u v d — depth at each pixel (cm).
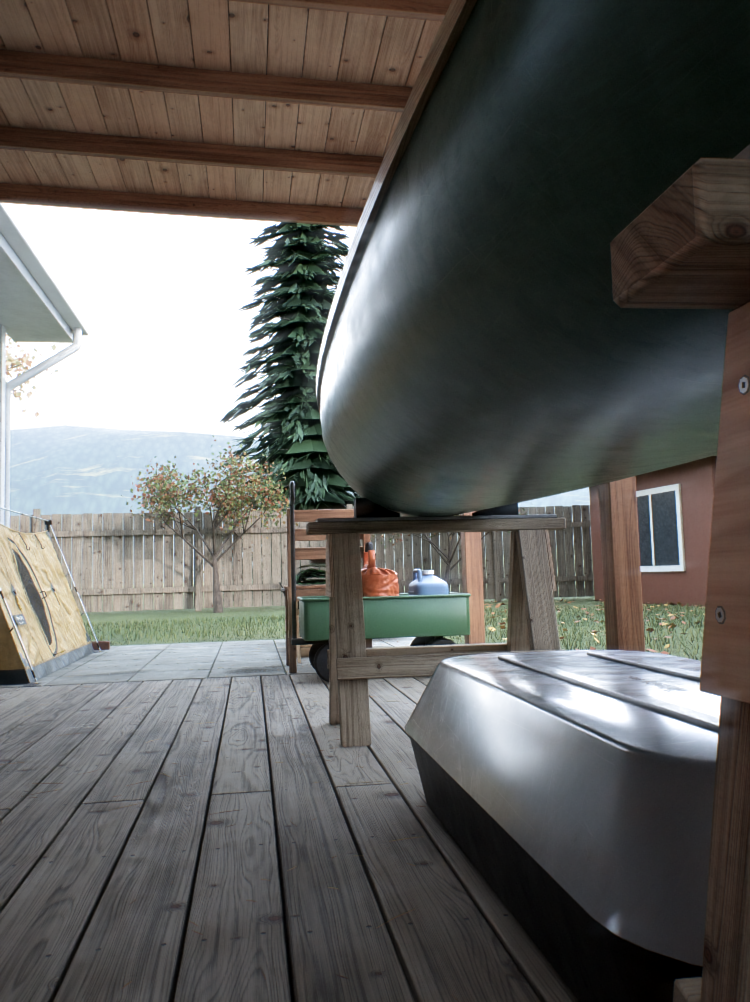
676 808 82.8
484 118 76.0
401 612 404.2
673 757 86.4
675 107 57.9
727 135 56.6
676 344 80.7
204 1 299.0
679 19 53.9
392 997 103.5
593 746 98.8
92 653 602.3
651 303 43.1
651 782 86.3
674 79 56.6
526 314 88.7
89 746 264.1
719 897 48.8
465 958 113.2
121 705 348.1
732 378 44.3
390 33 315.1
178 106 364.3
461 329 101.2
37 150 385.2
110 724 303.0
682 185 36.7
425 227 95.3
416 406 133.2
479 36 75.9
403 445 158.3
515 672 158.9
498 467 152.7
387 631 402.5
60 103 363.5
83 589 1309.1
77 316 665.3
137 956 116.6
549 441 125.3
